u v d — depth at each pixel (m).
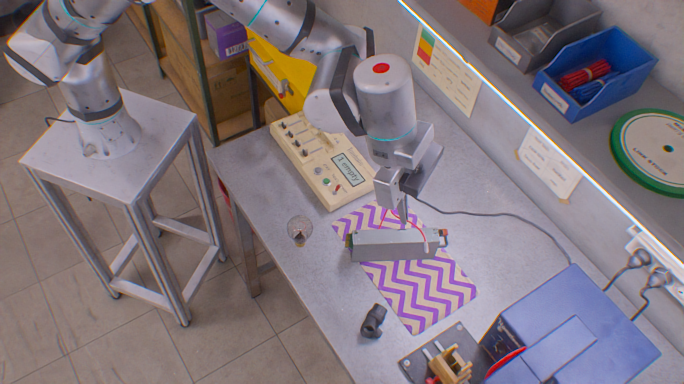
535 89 0.995
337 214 1.418
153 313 2.127
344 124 1.009
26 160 1.467
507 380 0.990
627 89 0.972
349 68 1.010
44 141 1.505
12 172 2.449
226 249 2.220
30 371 1.981
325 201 1.398
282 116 2.170
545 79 0.962
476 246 1.388
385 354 1.223
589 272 1.365
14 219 2.319
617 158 0.916
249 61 2.036
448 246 1.384
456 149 1.560
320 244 1.367
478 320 1.279
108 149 1.471
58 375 1.979
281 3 0.986
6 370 1.979
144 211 1.492
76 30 1.054
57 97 2.706
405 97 0.957
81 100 1.325
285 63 1.798
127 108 1.587
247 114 2.555
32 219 2.324
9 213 2.333
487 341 1.196
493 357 1.204
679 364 1.247
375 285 1.310
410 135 1.023
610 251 1.318
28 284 2.163
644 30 1.007
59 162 1.470
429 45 1.563
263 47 1.836
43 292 2.149
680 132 0.940
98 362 2.013
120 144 1.476
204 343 2.074
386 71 0.946
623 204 0.889
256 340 2.091
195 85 2.442
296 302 2.185
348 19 1.890
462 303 1.297
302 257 1.344
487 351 1.215
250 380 2.008
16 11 2.627
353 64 1.021
